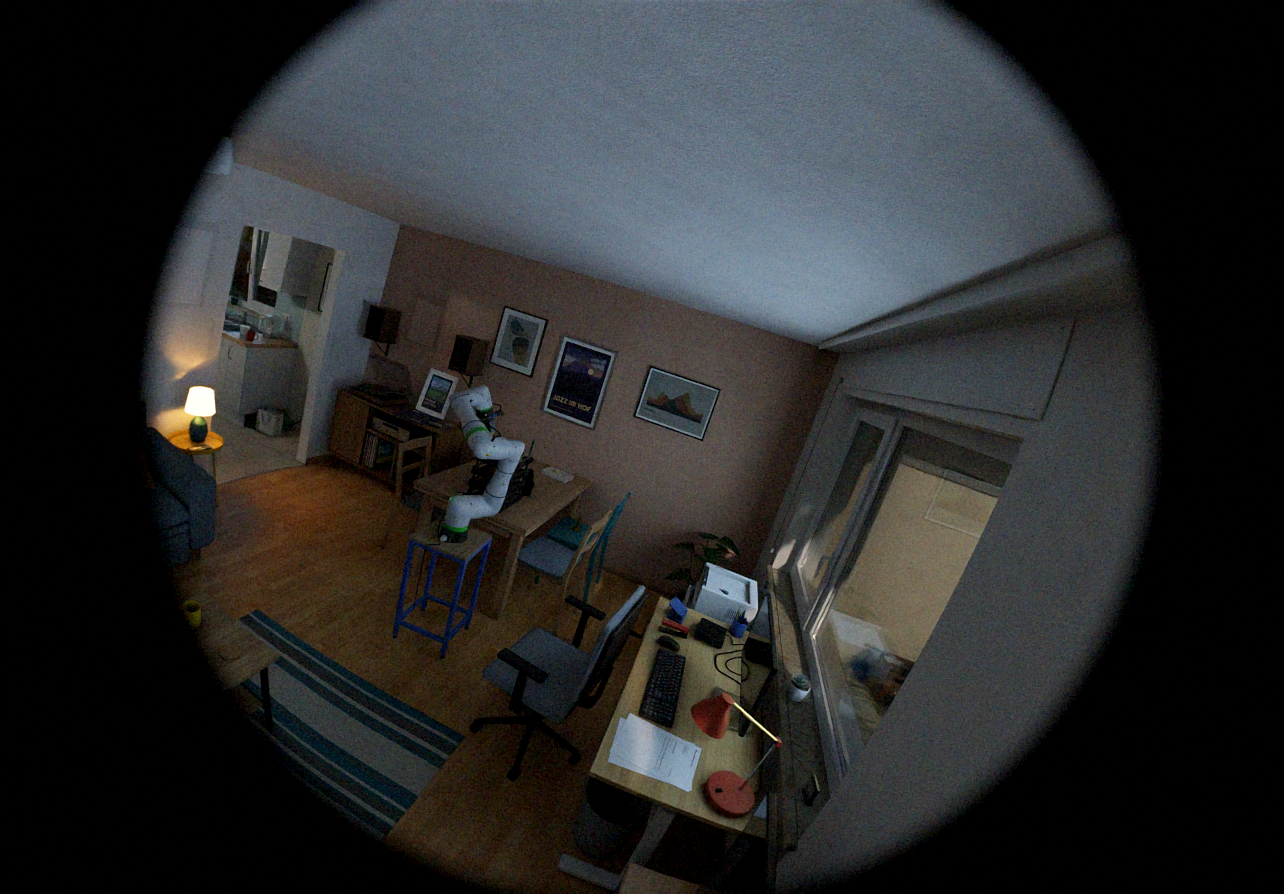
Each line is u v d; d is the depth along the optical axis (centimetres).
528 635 222.6
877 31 37.4
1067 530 69.5
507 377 399.3
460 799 166.9
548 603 325.7
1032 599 71.9
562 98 73.5
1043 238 62.8
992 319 115.5
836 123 56.3
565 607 327.6
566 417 390.5
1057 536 71.5
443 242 399.9
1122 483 59.5
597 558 398.7
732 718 172.5
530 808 173.9
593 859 158.5
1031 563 75.8
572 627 308.0
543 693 188.4
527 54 61.4
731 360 357.5
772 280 167.9
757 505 364.6
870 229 88.4
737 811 128.5
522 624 294.1
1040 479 81.7
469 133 104.3
